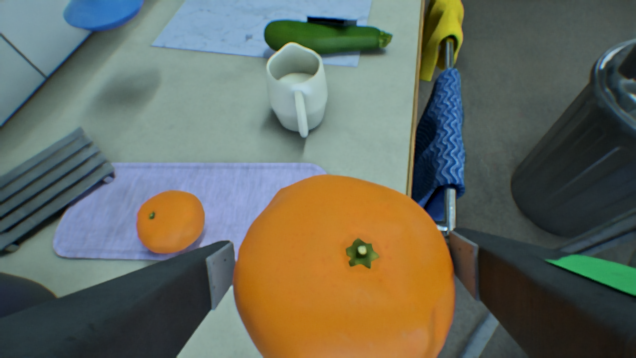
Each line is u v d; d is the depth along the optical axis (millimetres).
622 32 1850
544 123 1522
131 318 54
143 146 414
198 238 338
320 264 78
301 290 75
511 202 1311
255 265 82
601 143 865
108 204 366
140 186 377
